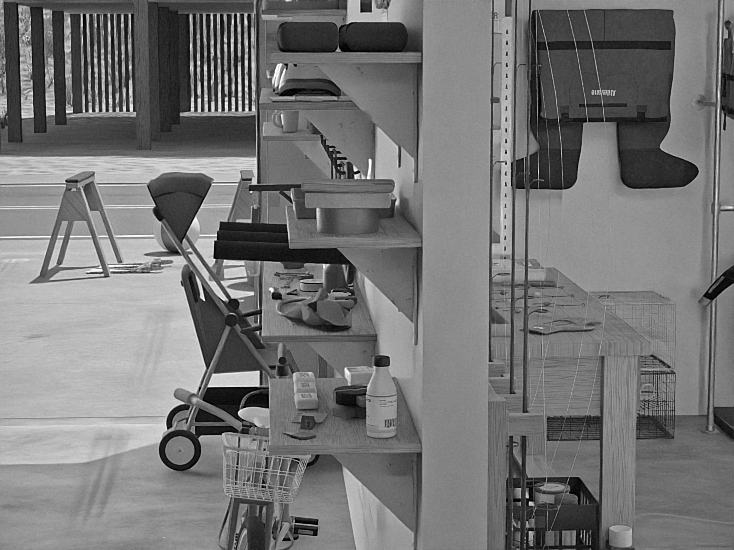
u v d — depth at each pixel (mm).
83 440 7161
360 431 3154
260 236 3895
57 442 7126
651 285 7532
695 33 7389
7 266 12862
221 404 7049
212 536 5751
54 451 6967
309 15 5951
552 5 7336
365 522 5007
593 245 7492
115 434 7270
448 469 3061
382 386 3085
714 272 7181
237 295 11328
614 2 7350
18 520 5952
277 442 3068
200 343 6647
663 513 6018
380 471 3177
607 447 4438
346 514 6017
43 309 10745
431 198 2991
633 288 7530
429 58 2957
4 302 11045
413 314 3136
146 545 5649
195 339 9627
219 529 5834
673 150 7455
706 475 6549
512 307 3335
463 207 2997
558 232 7475
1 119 36658
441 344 3028
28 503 6173
